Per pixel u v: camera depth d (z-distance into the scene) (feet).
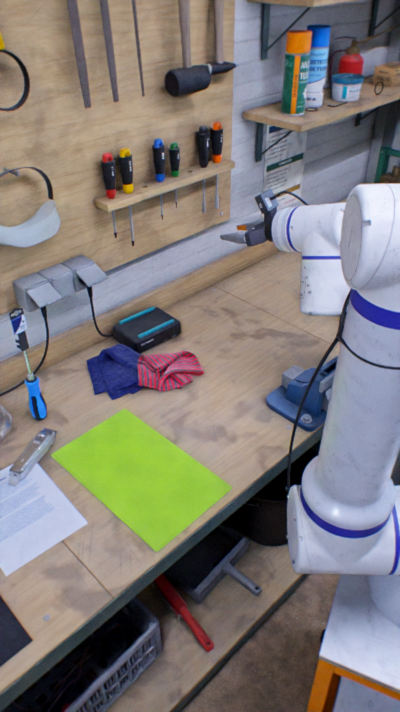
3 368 4.538
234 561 5.958
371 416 2.552
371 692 4.550
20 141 3.849
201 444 4.120
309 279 3.929
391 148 7.177
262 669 5.701
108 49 3.907
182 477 3.865
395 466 6.477
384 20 5.999
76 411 4.420
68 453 4.056
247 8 4.831
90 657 5.236
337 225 3.738
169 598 5.507
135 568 3.325
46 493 3.776
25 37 3.589
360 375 2.446
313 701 3.888
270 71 5.343
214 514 3.633
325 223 3.787
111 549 3.429
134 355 4.839
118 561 3.363
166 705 4.945
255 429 4.238
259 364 4.875
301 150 6.188
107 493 3.762
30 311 4.301
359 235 2.038
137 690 5.043
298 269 6.237
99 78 4.061
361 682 3.509
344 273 2.264
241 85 5.160
